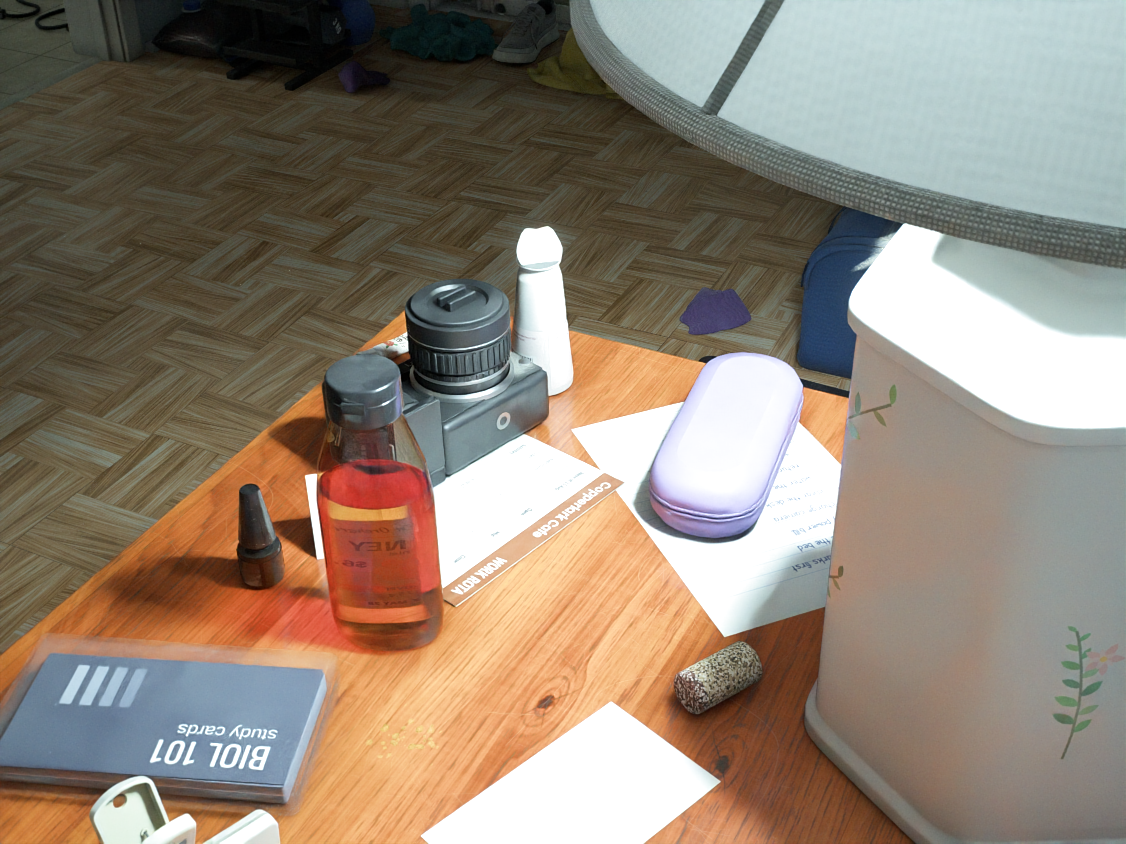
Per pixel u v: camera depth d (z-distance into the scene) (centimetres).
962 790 64.4
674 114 44.1
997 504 56.2
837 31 41.4
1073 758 62.9
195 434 228.0
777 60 42.5
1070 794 64.2
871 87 40.5
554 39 370.2
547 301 95.6
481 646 79.0
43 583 199.0
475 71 354.7
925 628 62.4
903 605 63.2
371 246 279.6
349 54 362.8
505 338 91.2
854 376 61.8
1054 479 54.5
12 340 252.5
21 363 246.2
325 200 296.5
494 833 68.5
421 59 361.9
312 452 94.2
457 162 310.9
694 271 269.5
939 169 39.1
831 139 40.9
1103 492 54.8
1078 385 53.2
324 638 79.7
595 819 69.1
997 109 38.6
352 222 288.2
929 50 39.8
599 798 70.1
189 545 86.5
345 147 318.3
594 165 308.7
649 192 297.4
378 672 77.5
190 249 279.6
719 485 84.0
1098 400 53.0
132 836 62.4
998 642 59.3
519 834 68.4
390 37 370.8
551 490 90.3
